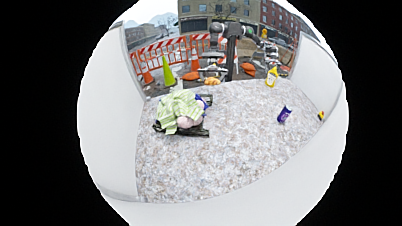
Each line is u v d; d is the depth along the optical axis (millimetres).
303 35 414
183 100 534
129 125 411
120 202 91
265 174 350
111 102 274
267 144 444
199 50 4127
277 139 457
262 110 591
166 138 472
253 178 346
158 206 195
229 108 600
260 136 475
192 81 2170
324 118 502
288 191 71
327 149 69
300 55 626
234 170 376
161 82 2232
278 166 365
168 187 319
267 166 373
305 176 72
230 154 423
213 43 648
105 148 189
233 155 419
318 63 425
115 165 216
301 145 414
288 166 231
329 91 394
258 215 55
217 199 237
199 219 89
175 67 2800
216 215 97
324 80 427
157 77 2445
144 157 395
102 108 208
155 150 426
